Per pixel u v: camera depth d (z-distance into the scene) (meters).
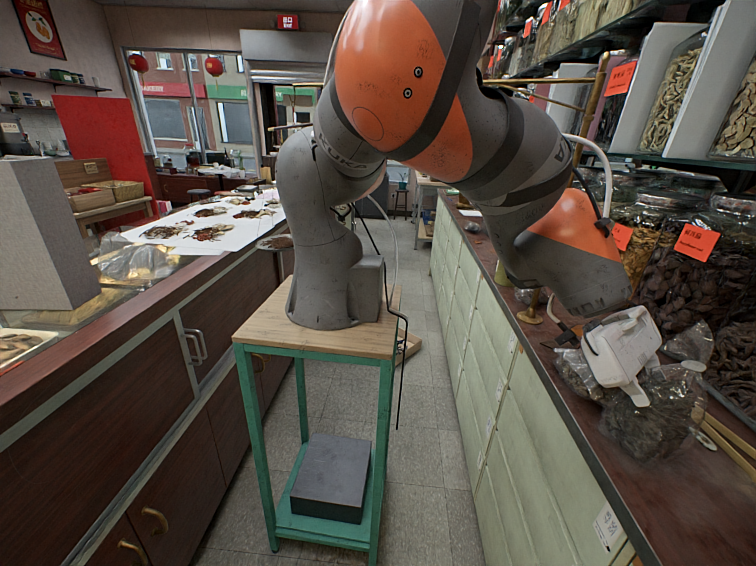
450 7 0.273
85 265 0.774
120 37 5.051
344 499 1.069
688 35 0.794
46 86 4.217
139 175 3.064
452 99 0.300
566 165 0.391
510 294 1.041
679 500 0.460
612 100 0.998
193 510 1.031
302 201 0.672
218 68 4.888
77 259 0.751
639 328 0.531
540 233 0.518
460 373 1.581
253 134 5.502
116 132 2.912
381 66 0.274
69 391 0.603
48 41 4.202
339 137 0.464
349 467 1.171
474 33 0.290
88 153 3.013
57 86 4.347
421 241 4.542
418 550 1.164
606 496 0.486
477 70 0.389
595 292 0.490
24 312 2.209
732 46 0.617
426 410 1.754
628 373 0.447
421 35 0.271
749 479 0.494
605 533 0.503
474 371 1.327
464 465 1.471
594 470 0.517
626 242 0.906
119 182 3.059
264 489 0.979
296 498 1.072
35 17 4.044
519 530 0.805
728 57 0.624
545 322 0.890
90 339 0.653
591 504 0.542
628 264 0.917
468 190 0.410
